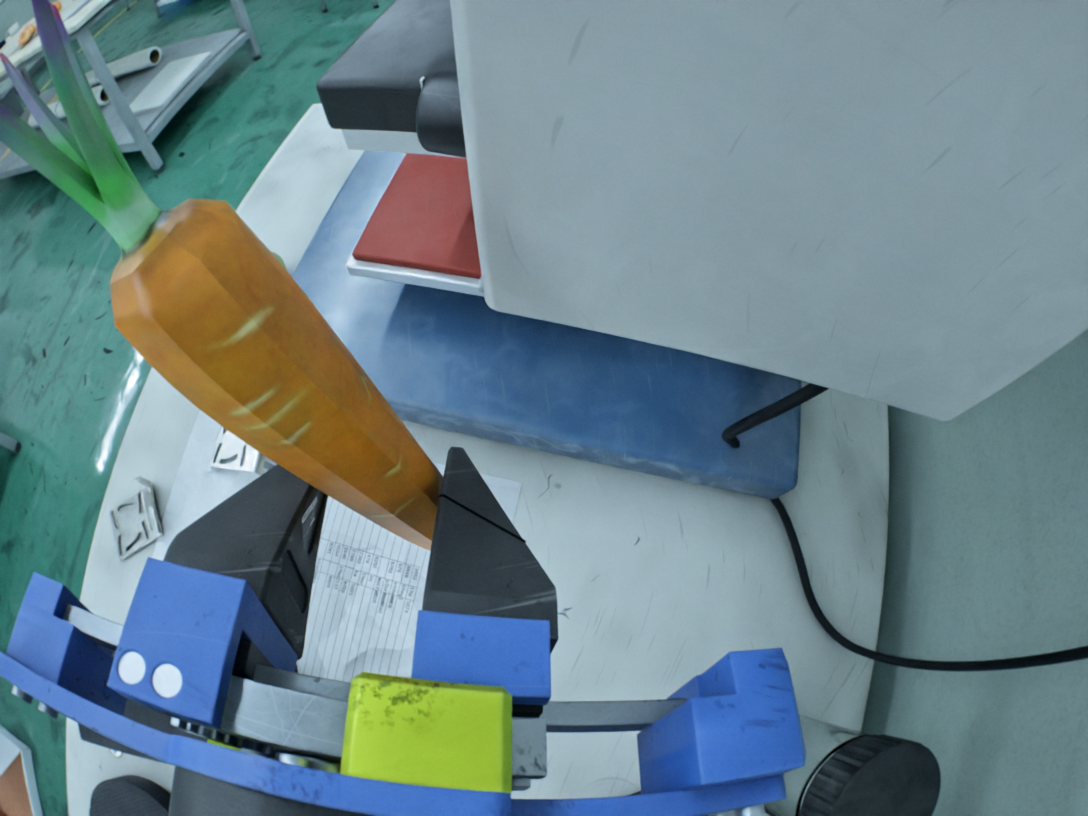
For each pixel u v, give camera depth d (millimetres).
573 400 359
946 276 94
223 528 97
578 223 115
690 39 66
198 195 1500
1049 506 232
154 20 2292
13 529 1033
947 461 366
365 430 102
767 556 374
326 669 332
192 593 74
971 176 68
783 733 71
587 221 113
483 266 139
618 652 348
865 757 174
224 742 78
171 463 380
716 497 390
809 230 98
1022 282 84
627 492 389
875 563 373
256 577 89
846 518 386
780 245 105
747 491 371
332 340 93
